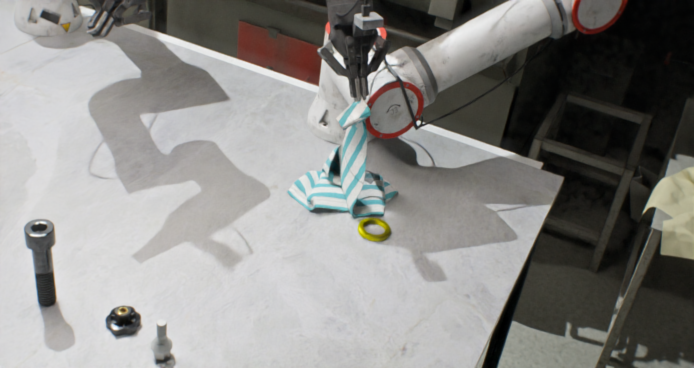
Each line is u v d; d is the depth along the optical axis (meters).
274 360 1.188
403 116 1.510
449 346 1.250
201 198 1.473
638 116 2.932
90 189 1.457
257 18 2.879
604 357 2.320
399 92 1.475
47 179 1.466
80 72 1.779
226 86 1.802
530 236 1.495
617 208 2.713
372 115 1.483
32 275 1.270
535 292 2.746
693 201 2.172
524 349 2.528
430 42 1.529
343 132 1.655
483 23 1.520
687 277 2.904
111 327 1.187
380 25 1.307
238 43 2.951
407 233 1.460
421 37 2.478
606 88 3.323
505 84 2.600
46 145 1.548
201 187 1.499
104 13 1.278
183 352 1.180
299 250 1.389
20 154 1.516
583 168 3.130
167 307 1.248
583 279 2.829
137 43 1.914
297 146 1.644
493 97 2.639
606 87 3.321
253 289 1.301
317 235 1.427
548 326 2.622
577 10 1.518
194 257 1.345
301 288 1.315
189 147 1.597
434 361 1.222
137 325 1.206
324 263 1.370
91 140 1.578
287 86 1.833
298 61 2.878
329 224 1.455
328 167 1.509
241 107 1.739
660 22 4.306
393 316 1.288
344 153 1.484
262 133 1.667
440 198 1.557
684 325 2.700
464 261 1.416
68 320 1.204
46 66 1.782
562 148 2.695
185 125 1.658
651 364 2.539
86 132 1.598
